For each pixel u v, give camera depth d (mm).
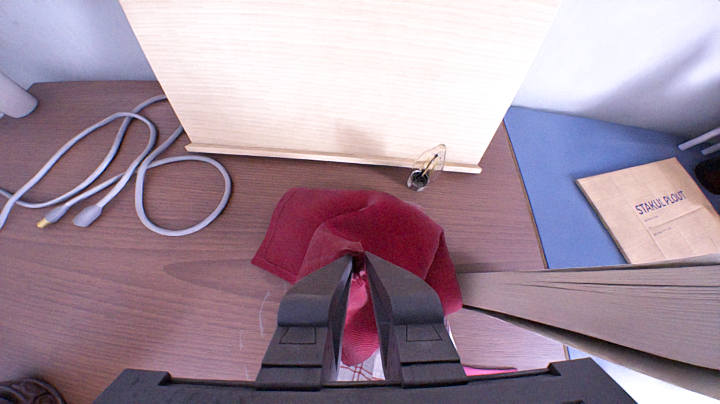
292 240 199
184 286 194
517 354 183
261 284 199
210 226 221
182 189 238
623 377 175
